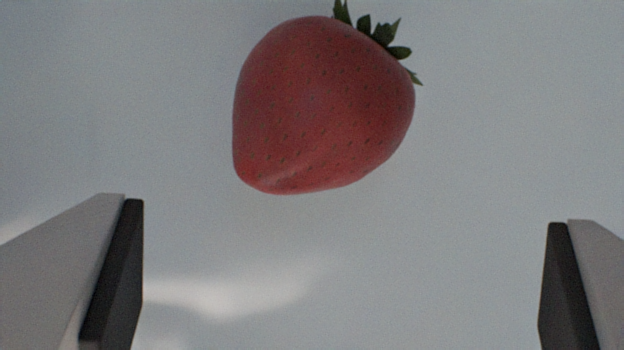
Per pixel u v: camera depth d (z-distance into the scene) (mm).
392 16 259
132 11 252
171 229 257
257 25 256
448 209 264
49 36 251
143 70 254
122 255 165
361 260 263
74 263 158
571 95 265
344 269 262
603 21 265
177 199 257
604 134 267
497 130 264
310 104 228
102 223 169
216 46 255
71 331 145
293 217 260
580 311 160
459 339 267
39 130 252
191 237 258
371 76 231
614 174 268
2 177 252
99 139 254
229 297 260
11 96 251
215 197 258
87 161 254
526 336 269
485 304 267
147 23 253
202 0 254
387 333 265
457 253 265
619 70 266
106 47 252
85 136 253
